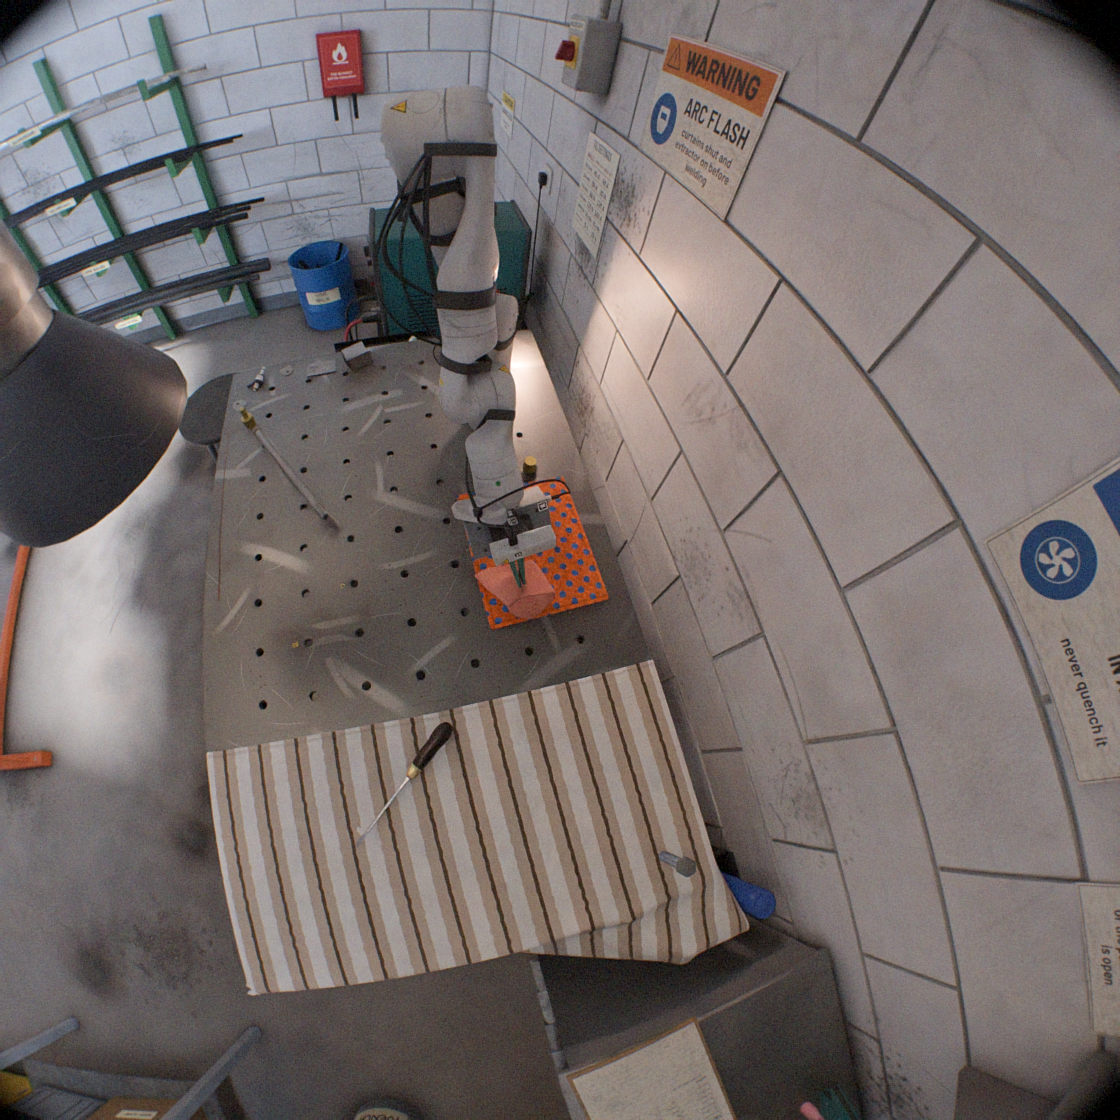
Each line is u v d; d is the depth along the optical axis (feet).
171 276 5.964
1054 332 0.704
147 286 5.740
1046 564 0.874
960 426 1.076
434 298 1.430
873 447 1.440
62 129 2.754
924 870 1.339
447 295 1.411
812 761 2.048
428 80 4.615
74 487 0.887
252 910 1.764
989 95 0.549
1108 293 0.529
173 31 2.549
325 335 7.322
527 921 1.983
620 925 2.138
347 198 6.082
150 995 2.945
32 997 2.362
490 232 1.292
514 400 1.851
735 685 2.696
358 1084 3.042
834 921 1.874
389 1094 3.046
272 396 3.126
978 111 0.605
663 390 2.851
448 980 3.773
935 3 0.491
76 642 4.461
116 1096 1.736
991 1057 0.807
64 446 0.830
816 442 1.719
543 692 2.510
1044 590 0.888
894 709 1.518
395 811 2.129
